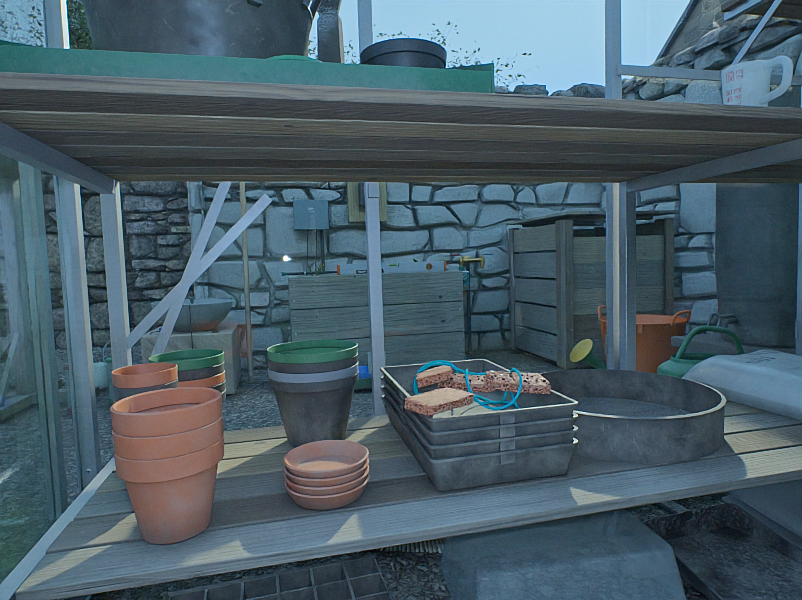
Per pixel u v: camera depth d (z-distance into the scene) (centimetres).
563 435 76.7
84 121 59.7
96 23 68.7
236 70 56.5
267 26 70.4
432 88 61.7
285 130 66.8
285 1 72.3
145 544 62.4
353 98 55.7
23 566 61.3
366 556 96.5
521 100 60.2
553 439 76.5
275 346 99.4
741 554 100.9
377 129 67.9
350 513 68.6
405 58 69.5
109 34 67.4
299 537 62.9
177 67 55.2
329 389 89.7
